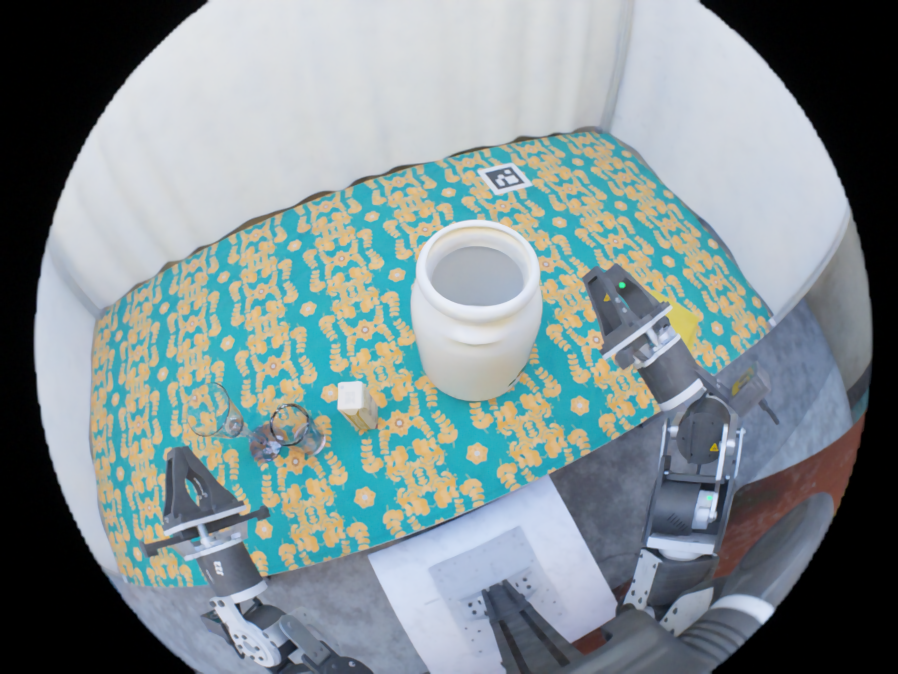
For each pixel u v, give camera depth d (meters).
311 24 0.476
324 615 1.030
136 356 0.647
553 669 0.197
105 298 0.695
